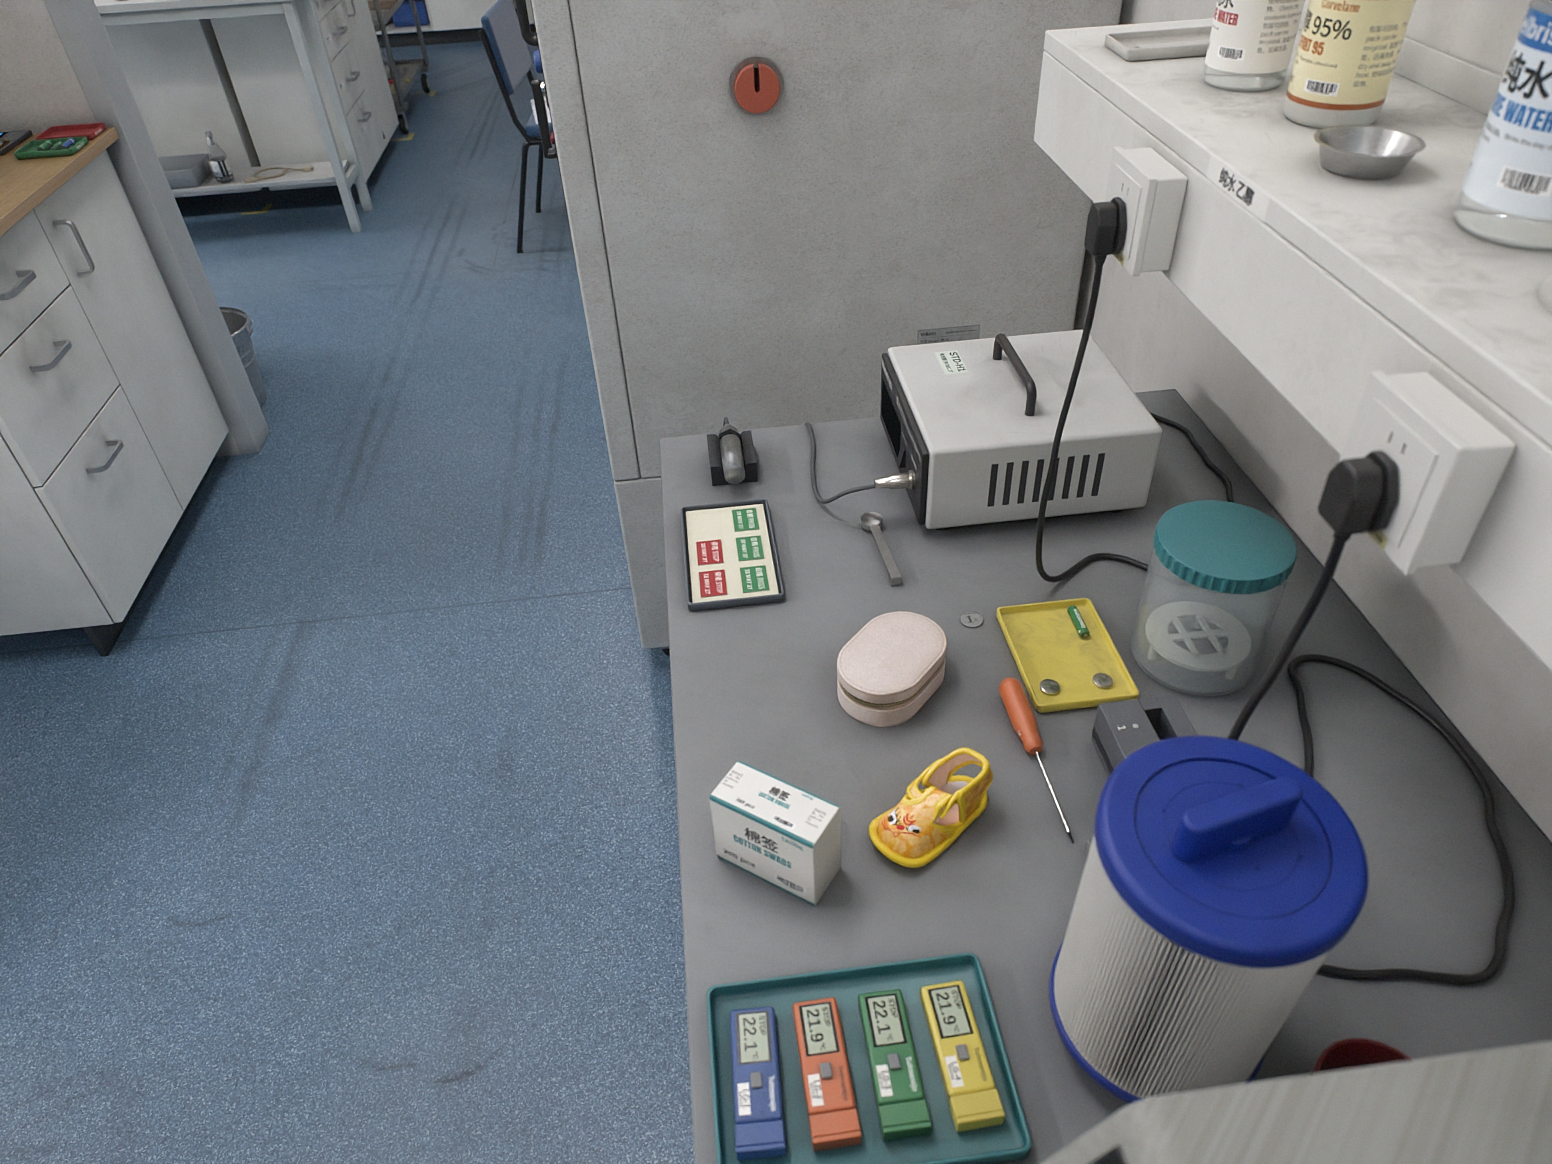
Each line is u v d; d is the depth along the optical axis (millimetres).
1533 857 887
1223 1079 687
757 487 1359
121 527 2336
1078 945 703
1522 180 649
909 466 1271
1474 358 578
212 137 4082
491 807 1980
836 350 1799
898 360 1348
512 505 2744
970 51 1519
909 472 1250
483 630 2369
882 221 1664
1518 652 915
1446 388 599
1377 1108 423
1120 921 632
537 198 4345
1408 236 694
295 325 3640
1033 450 1194
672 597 1196
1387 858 892
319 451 2992
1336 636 1102
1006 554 1231
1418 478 580
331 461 2948
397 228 4312
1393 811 929
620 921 1780
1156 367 1569
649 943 1746
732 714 1052
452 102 5735
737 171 1589
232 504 2802
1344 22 815
